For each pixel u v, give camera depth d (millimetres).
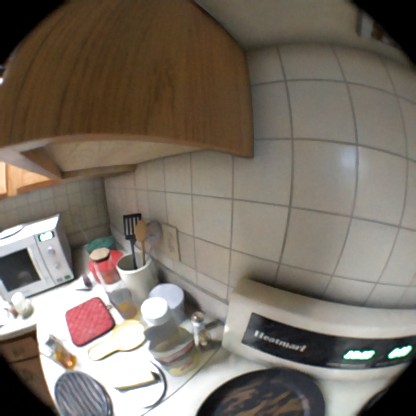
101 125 53
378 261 112
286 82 151
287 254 225
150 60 59
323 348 118
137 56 51
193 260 388
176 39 65
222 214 294
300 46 102
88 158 199
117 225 814
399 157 66
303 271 209
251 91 192
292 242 216
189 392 146
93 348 189
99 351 191
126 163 414
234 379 155
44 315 192
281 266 235
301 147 175
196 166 308
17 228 259
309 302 176
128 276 374
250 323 209
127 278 376
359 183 128
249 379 159
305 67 119
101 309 339
